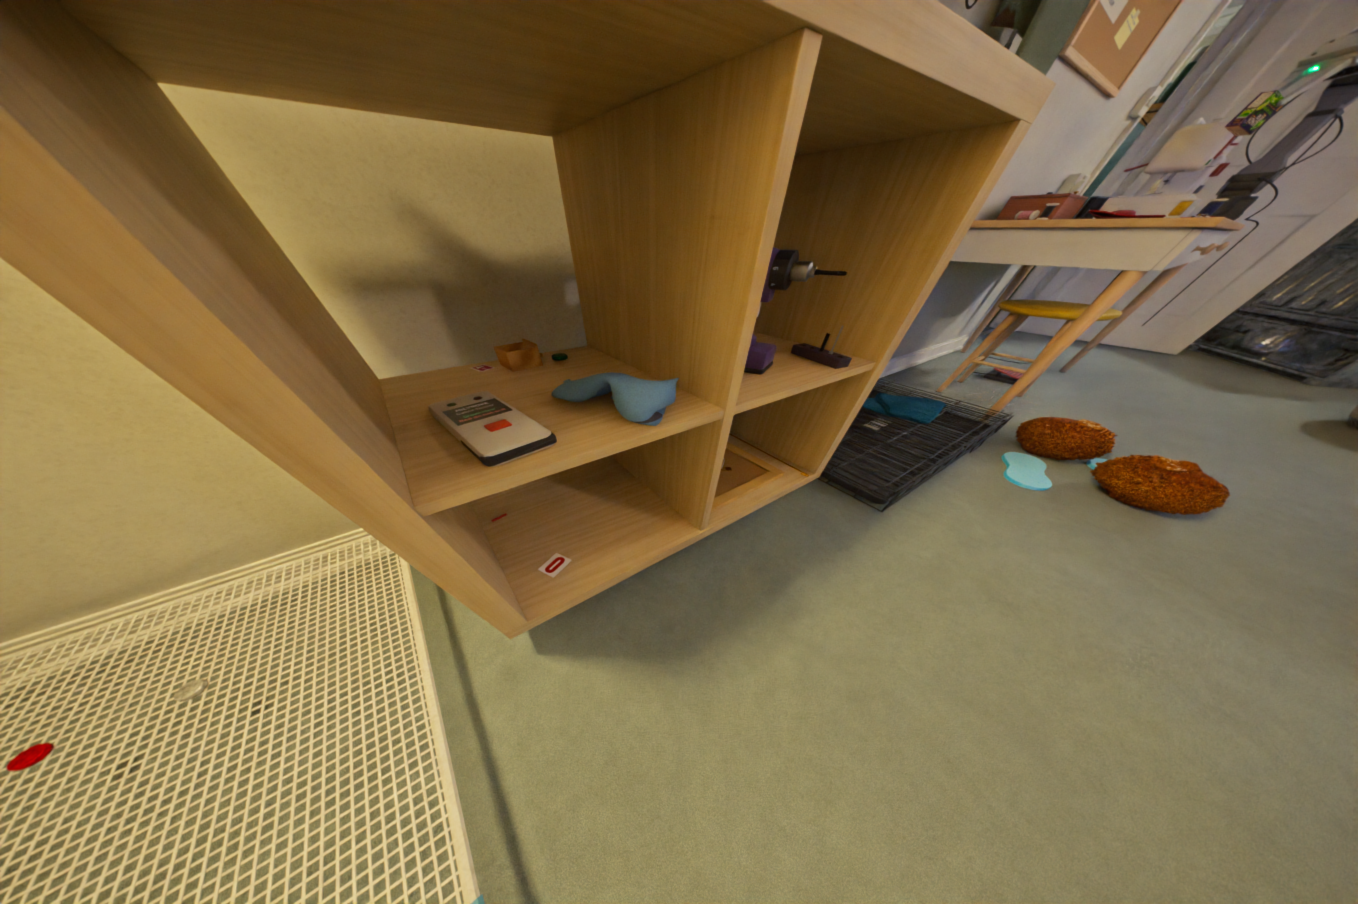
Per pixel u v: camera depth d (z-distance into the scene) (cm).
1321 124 97.3
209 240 18.4
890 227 46.8
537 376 50.0
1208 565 71.7
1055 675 53.6
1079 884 36.4
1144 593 66.0
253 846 38.3
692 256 33.6
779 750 45.7
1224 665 55.0
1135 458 85.1
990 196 114.1
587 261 49.4
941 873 37.0
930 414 104.1
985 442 113.4
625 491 73.5
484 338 57.1
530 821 40.0
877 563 71.6
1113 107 119.4
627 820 40.1
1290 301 171.3
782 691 51.5
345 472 21.2
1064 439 97.8
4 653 48.7
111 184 12.5
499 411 35.2
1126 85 114.5
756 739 46.6
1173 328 192.1
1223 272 173.9
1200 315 183.8
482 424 32.9
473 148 41.9
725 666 54.4
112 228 11.7
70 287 12.0
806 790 42.4
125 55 23.0
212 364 15.1
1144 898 35.7
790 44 20.1
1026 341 220.4
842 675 53.4
